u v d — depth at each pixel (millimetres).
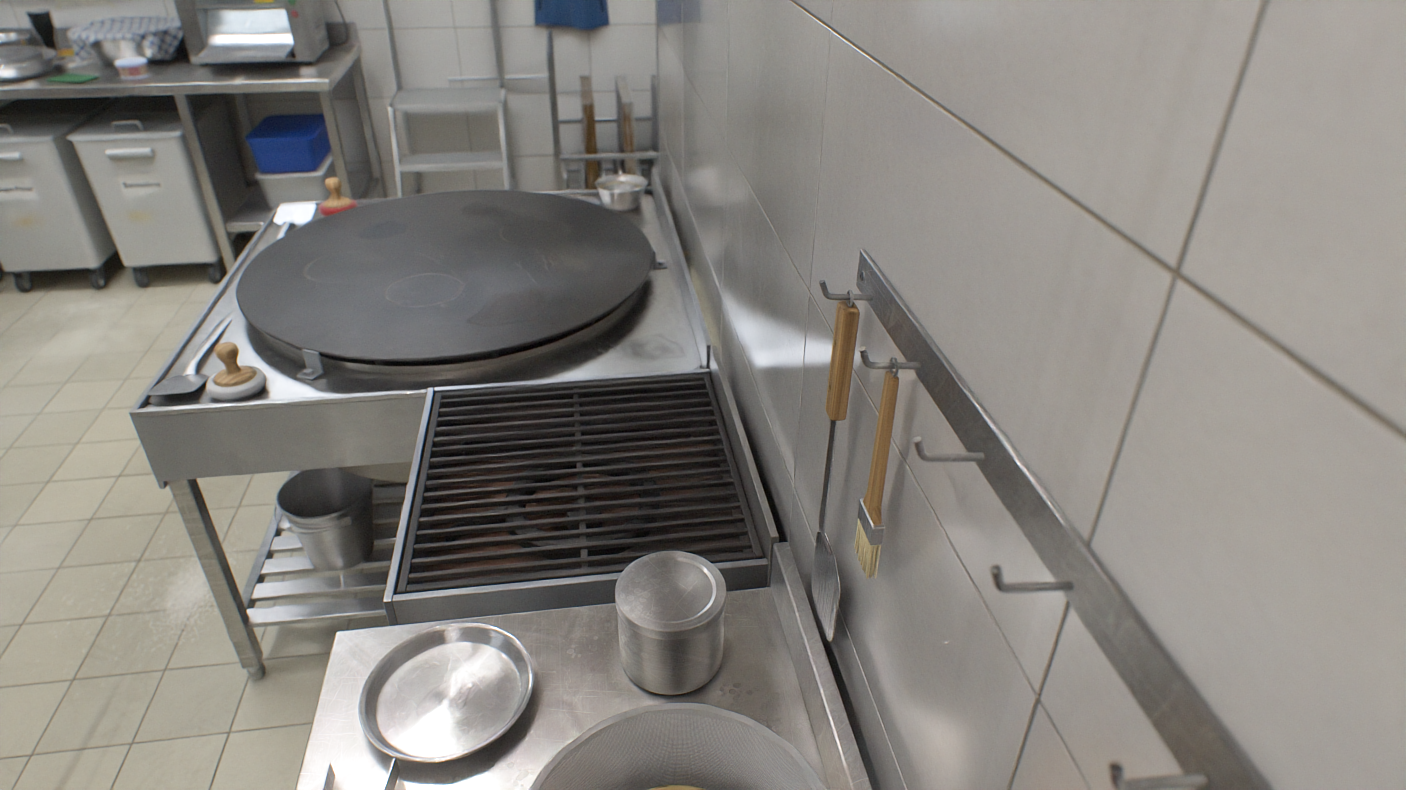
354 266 2087
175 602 2261
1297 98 335
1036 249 534
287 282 2011
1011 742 615
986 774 661
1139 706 454
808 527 1165
